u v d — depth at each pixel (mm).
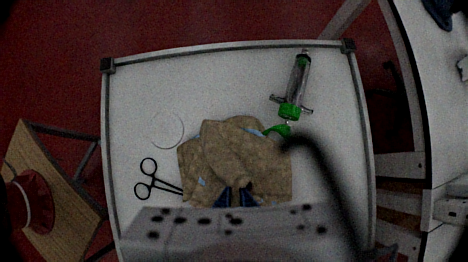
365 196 360
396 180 1214
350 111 382
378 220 527
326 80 388
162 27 1303
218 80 380
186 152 350
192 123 368
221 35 1306
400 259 1124
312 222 112
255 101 377
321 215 118
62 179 481
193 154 351
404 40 377
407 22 369
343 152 370
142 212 125
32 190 425
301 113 377
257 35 1315
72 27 1293
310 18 1353
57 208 466
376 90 1201
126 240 94
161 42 1287
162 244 95
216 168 255
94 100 1219
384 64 1307
